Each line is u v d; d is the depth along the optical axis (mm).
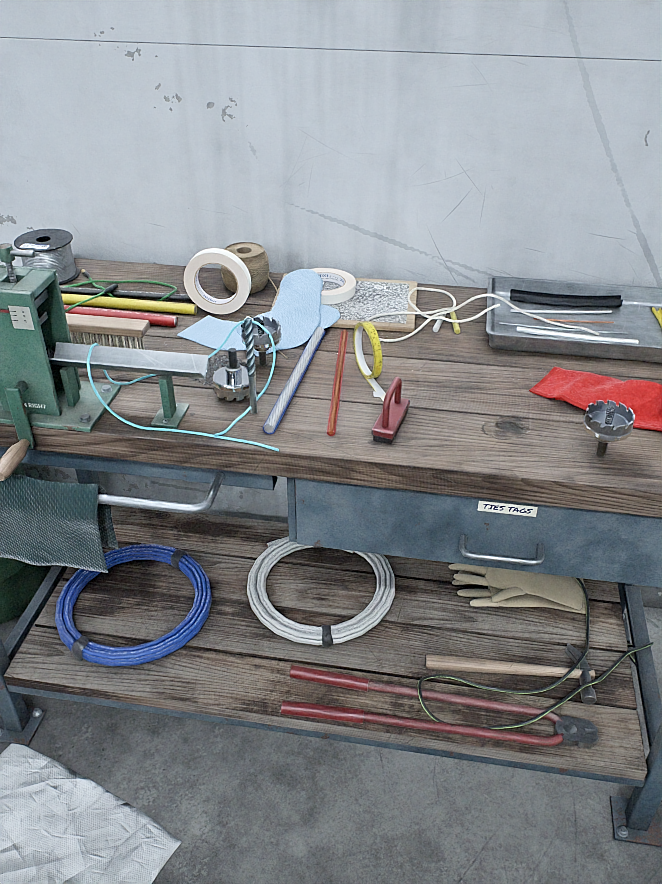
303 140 1481
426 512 1162
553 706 1524
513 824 1572
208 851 1529
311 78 1415
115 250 1680
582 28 1301
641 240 1485
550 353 1347
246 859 1517
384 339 1375
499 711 1545
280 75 1421
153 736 1727
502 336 1329
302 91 1431
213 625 1715
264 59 1410
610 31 1297
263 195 1556
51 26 1437
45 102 1520
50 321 1172
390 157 1473
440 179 1481
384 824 1572
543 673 1595
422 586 1806
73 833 1557
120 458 1184
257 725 1572
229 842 1543
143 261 1684
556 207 1476
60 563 1232
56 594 1786
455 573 1838
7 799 1612
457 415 1200
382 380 1278
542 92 1366
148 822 1574
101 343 1323
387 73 1390
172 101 1479
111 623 1719
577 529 1134
